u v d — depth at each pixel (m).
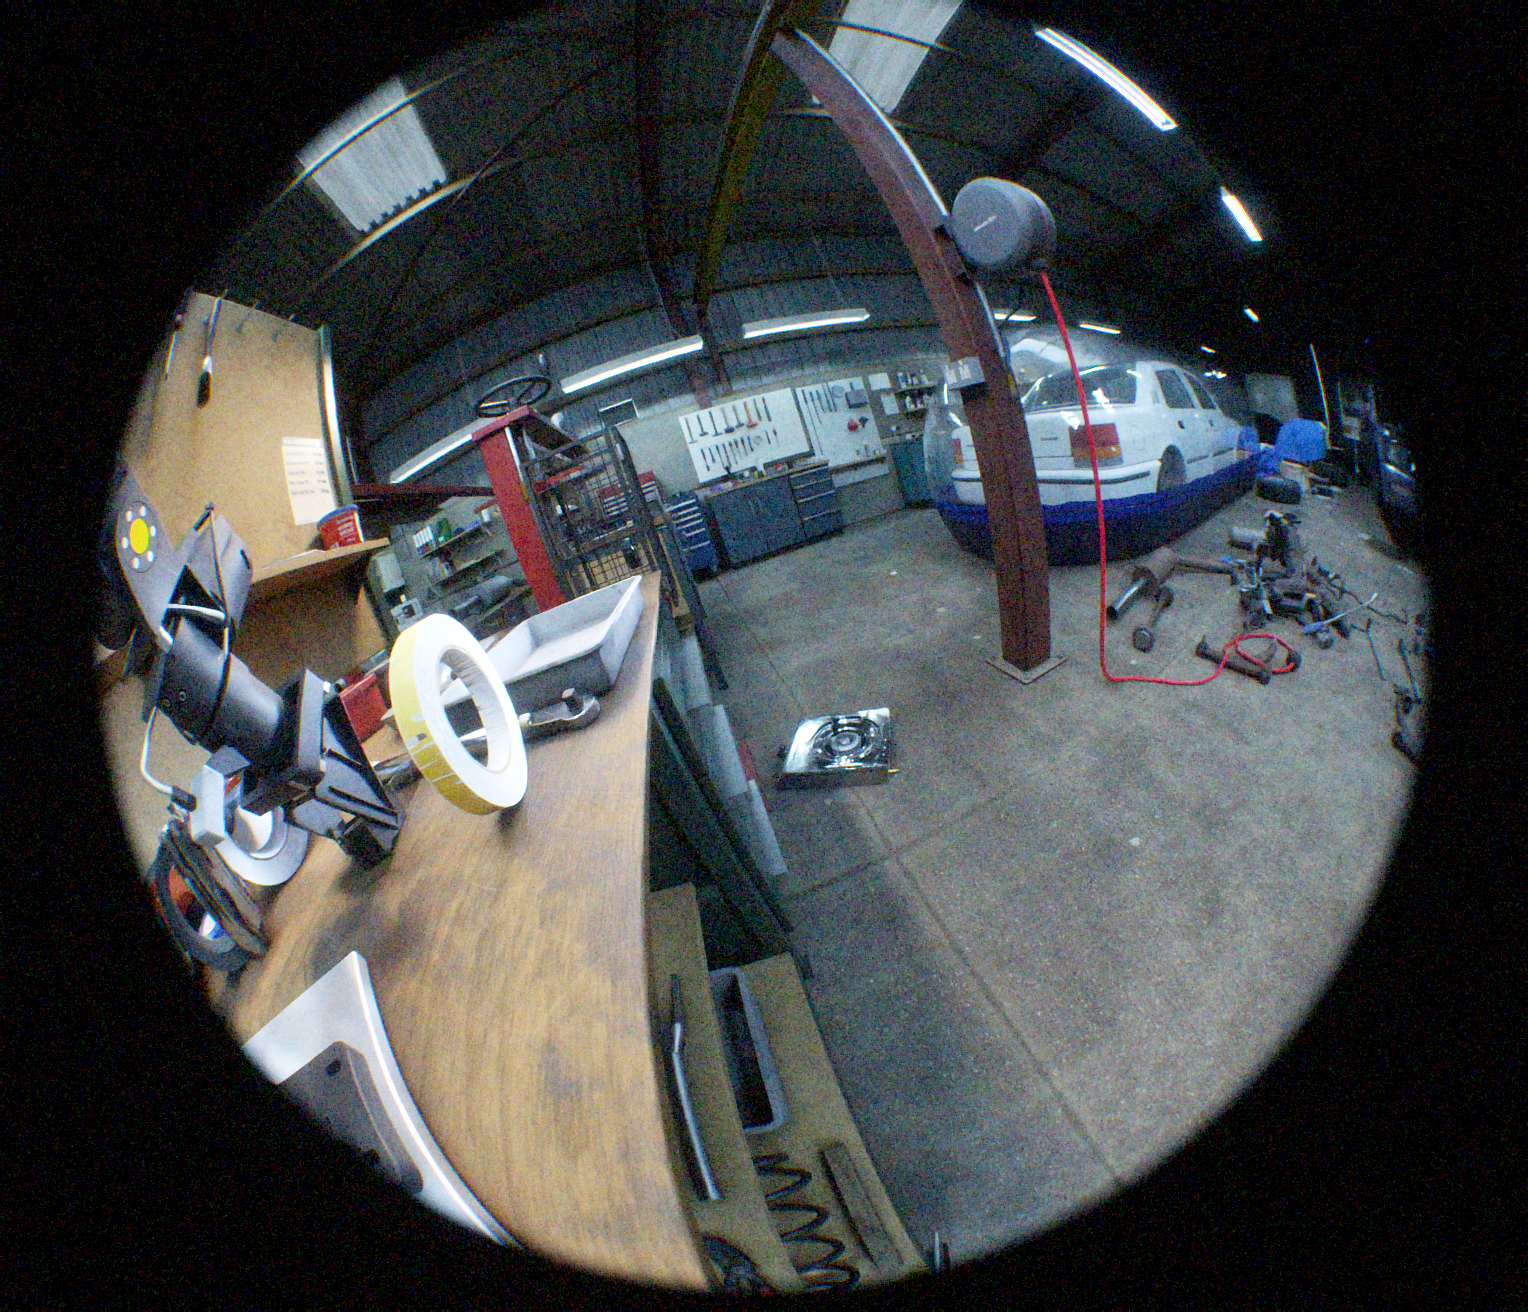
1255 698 0.683
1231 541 1.482
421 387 3.595
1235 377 5.723
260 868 0.110
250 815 0.158
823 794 1.212
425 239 1.808
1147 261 3.768
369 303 2.070
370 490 0.851
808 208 3.558
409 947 0.106
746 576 4.216
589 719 0.282
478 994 0.088
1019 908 0.650
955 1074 0.372
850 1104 0.326
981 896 0.721
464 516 4.151
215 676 0.072
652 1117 0.051
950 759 1.162
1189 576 1.459
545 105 0.935
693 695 0.586
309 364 0.396
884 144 0.666
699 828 0.490
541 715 0.285
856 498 5.187
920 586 2.546
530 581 1.024
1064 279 4.826
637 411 4.474
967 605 2.087
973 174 2.693
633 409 4.441
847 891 0.867
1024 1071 0.315
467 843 0.179
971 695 1.405
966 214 0.657
